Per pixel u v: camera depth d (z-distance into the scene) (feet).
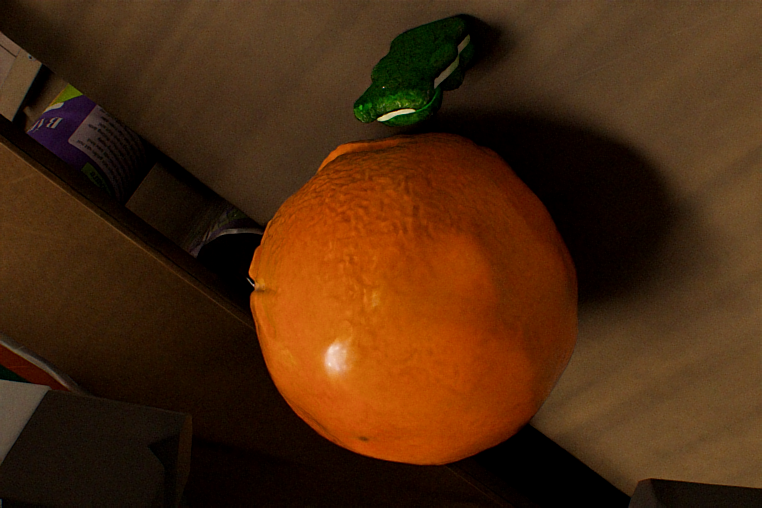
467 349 0.742
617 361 0.989
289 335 0.769
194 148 0.994
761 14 0.723
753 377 0.944
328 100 0.905
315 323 0.752
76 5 0.928
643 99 0.801
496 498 1.232
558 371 0.806
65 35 0.956
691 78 0.775
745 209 0.833
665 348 0.958
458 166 0.793
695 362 0.957
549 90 0.825
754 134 0.787
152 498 0.228
